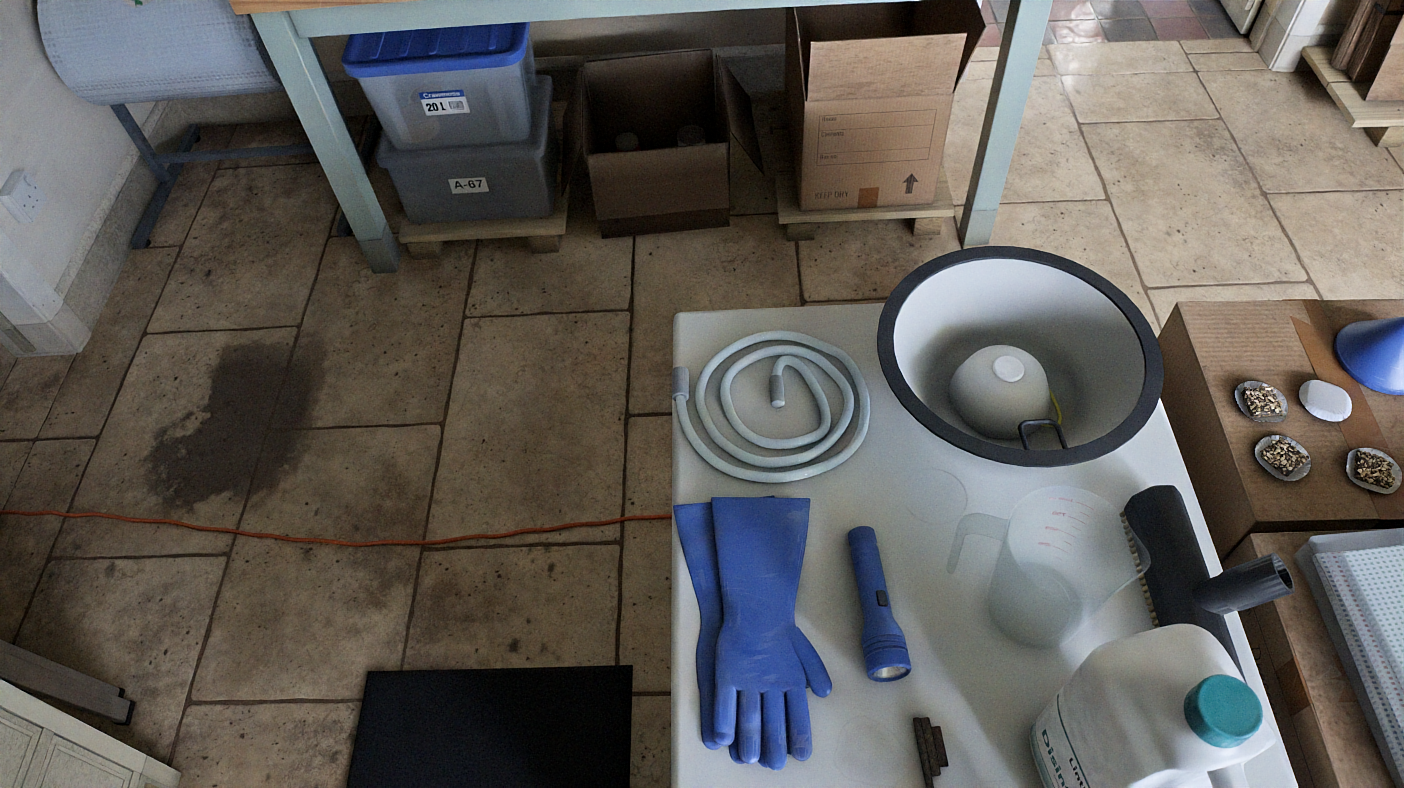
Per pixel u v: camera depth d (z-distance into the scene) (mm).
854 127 2073
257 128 2735
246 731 1671
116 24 2018
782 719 900
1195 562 922
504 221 2312
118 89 2132
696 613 982
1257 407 1092
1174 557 928
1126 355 1050
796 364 1156
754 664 930
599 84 2392
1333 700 877
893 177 2193
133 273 2398
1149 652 709
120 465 2036
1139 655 708
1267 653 953
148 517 1952
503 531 1890
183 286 2358
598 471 1963
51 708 1320
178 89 2146
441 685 1696
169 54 2050
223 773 1628
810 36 2386
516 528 1893
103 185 2366
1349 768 840
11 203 2011
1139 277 2205
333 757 1637
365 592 1825
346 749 1644
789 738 894
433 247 2328
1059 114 2574
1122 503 1030
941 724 900
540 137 2154
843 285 2236
